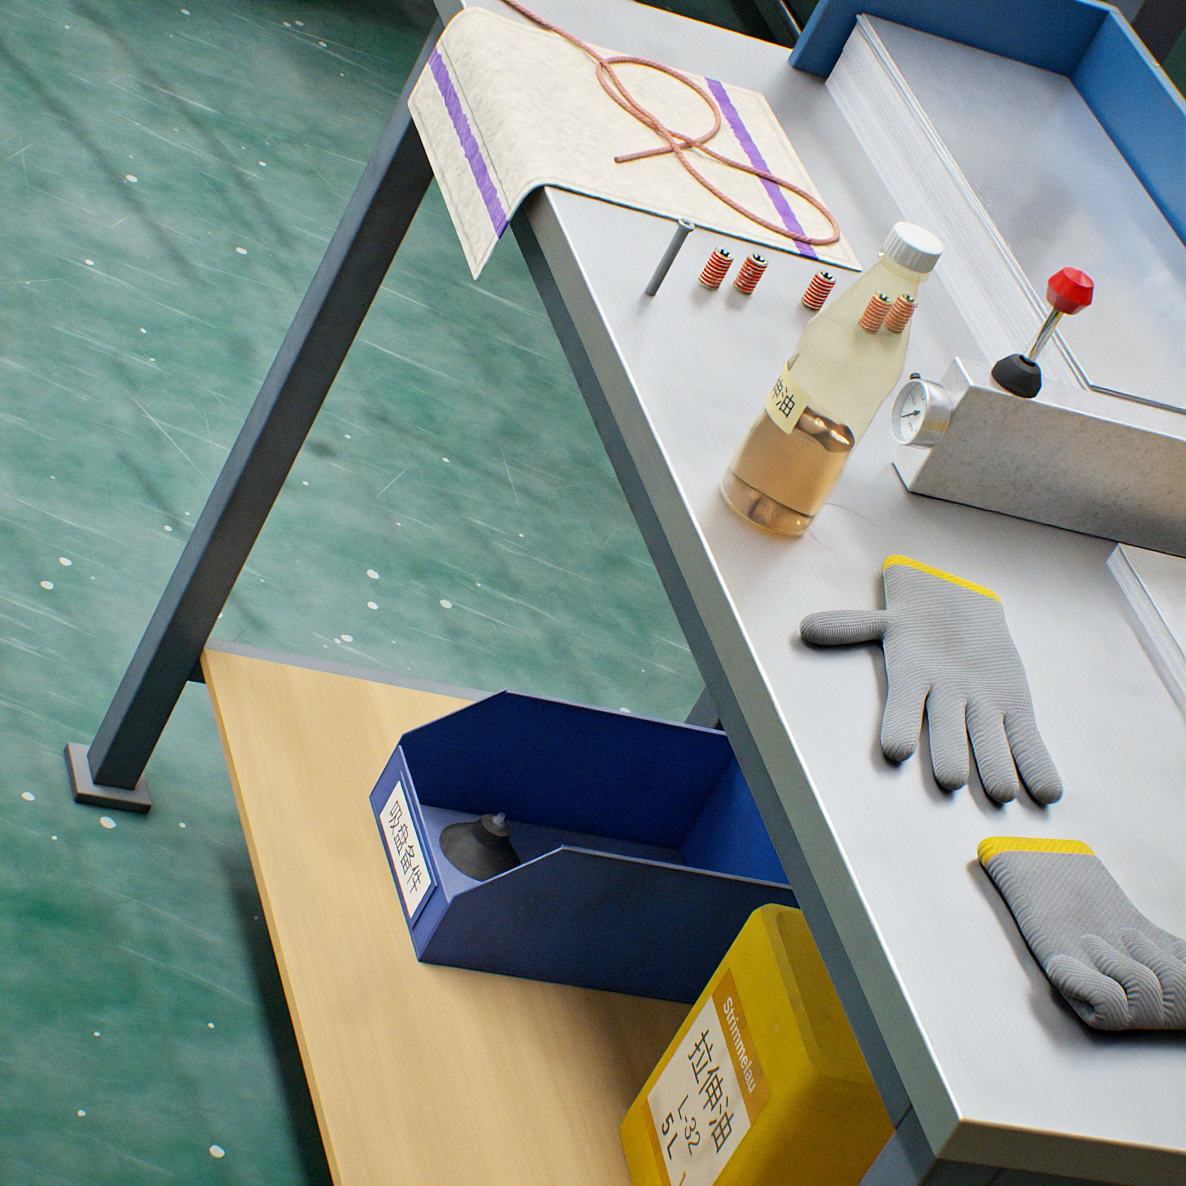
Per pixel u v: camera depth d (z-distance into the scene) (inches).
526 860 115.34
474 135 98.51
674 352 89.86
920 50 108.08
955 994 71.74
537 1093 106.09
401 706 119.71
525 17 103.43
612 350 88.86
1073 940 74.00
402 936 109.43
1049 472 89.97
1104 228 102.71
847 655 81.10
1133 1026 72.77
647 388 87.58
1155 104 107.65
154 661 117.23
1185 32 157.62
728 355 91.09
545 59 101.34
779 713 77.78
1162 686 86.71
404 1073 104.13
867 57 107.55
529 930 109.08
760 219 98.37
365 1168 100.00
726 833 116.86
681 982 112.34
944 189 101.90
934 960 72.41
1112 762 82.49
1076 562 90.19
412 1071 104.37
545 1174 103.22
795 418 82.59
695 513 83.43
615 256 92.93
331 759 115.42
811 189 102.14
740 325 92.86
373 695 119.51
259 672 117.66
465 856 113.40
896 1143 71.61
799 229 99.39
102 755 119.61
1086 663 85.94
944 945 73.03
